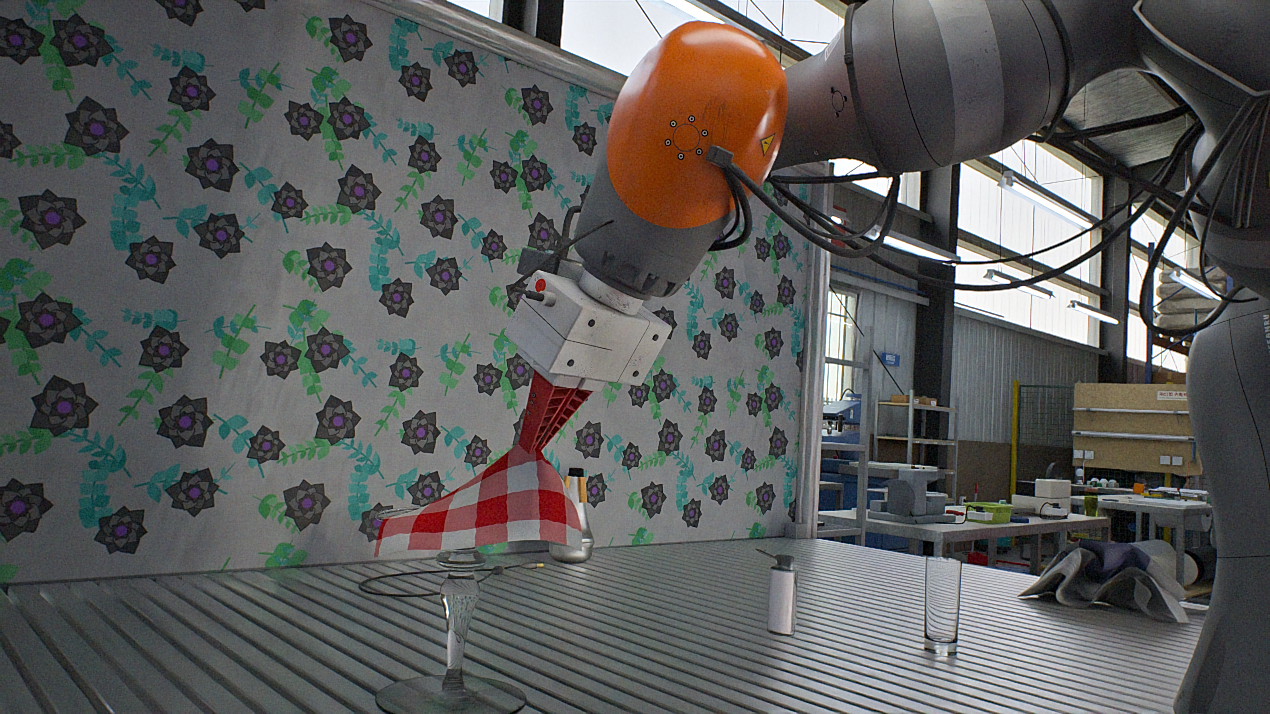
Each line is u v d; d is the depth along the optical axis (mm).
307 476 1351
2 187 1098
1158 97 10904
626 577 1444
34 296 1119
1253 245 710
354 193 1409
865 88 634
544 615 1131
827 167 2207
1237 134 611
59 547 1133
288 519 1331
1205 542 9563
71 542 1142
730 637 1078
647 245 658
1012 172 4596
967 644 1124
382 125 1443
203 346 1254
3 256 1098
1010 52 590
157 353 1213
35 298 1120
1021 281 715
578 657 948
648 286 678
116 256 1182
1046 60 594
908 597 1431
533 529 707
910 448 8033
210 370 1259
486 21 1534
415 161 1482
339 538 1384
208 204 1261
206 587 1164
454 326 1528
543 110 1664
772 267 2117
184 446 1235
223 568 1267
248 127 1300
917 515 4103
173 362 1227
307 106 1360
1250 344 833
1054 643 1163
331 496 1376
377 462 1429
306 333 1353
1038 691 929
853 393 7561
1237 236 713
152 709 728
